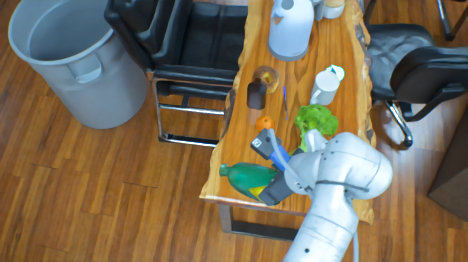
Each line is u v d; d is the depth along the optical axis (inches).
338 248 19.25
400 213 76.28
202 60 67.88
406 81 55.59
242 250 73.85
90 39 84.26
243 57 56.21
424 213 76.12
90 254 73.46
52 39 76.37
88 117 79.00
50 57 77.48
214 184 48.13
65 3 72.64
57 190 78.98
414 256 72.52
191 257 73.35
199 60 67.86
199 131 84.42
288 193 28.78
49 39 75.50
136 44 57.72
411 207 76.74
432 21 97.46
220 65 67.48
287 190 28.69
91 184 79.55
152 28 56.85
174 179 79.95
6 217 76.38
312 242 19.31
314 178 23.85
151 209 77.34
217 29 71.00
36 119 86.12
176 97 87.98
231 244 74.36
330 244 19.16
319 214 19.88
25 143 83.59
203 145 82.31
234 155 49.70
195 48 68.88
